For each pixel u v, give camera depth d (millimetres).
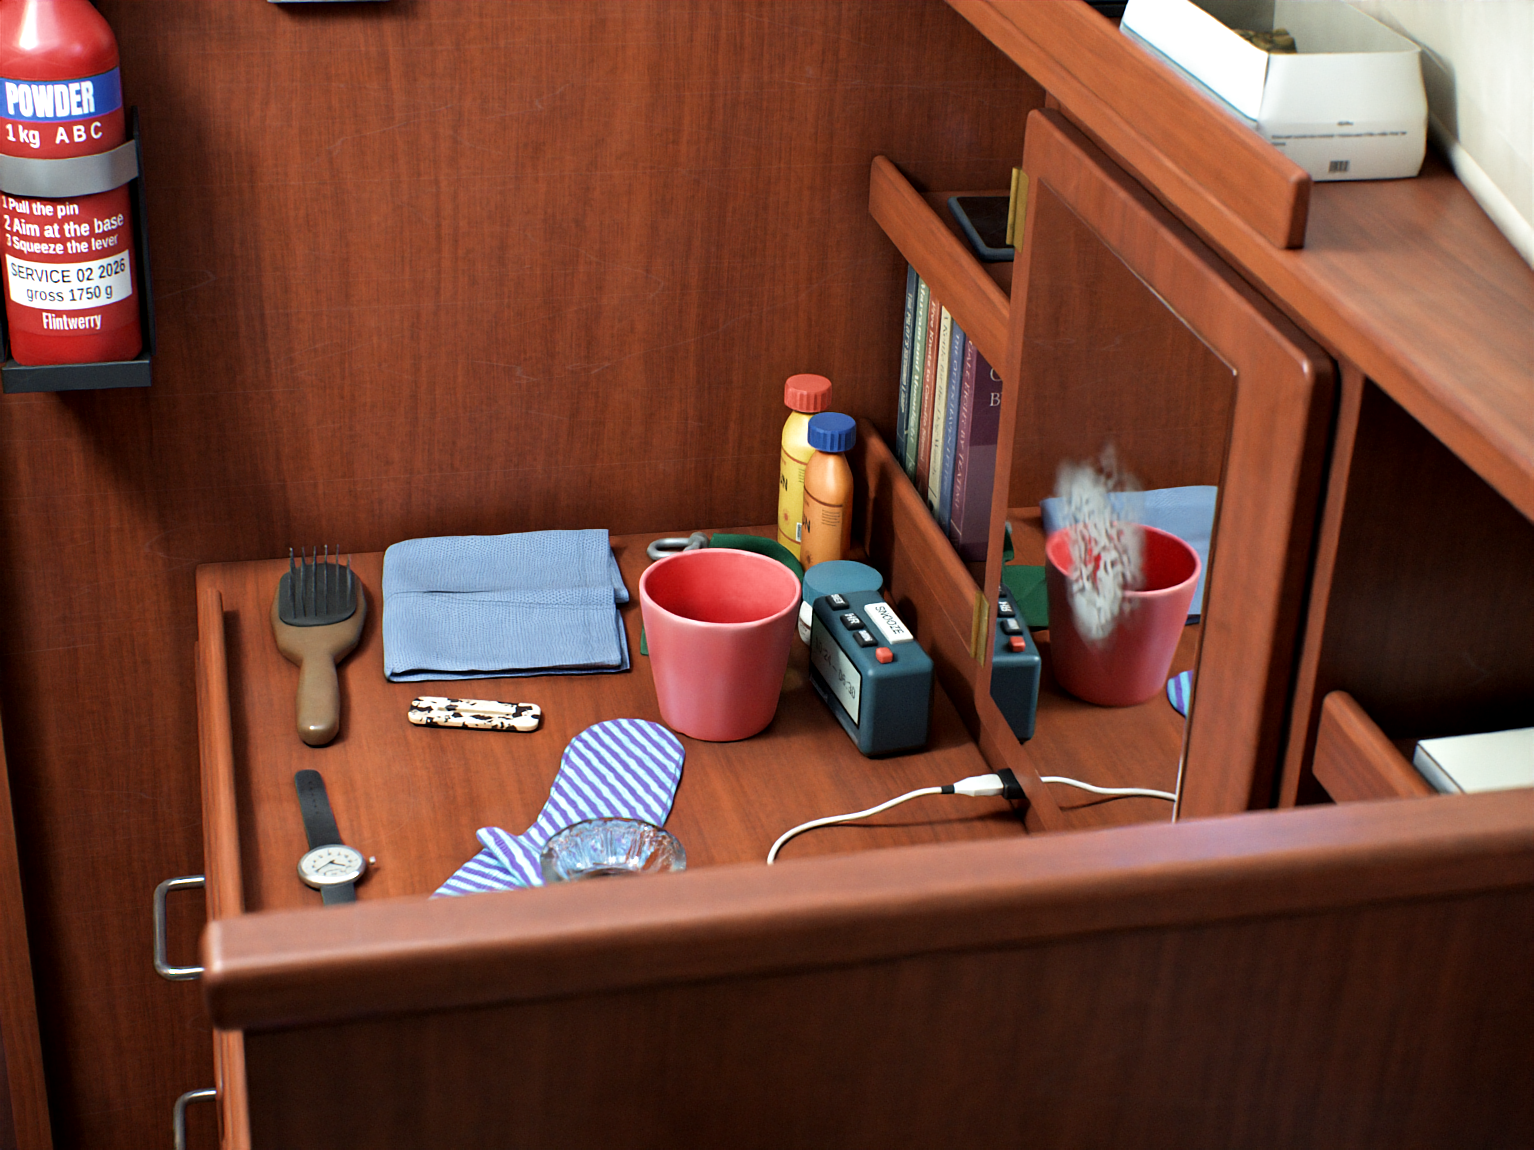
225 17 1610
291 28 1624
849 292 1809
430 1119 616
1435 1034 687
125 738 1836
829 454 1722
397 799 1515
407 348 1747
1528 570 1093
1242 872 639
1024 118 1779
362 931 595
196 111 1634
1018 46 1374
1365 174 1158
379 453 1779
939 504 1759
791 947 614
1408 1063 690
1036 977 643
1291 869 642
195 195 1660
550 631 1695
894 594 1782
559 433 1806
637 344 1788
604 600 1726
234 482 1762
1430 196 1143
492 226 1720
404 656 1641
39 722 1813
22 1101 1922
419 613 1694
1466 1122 707
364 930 595
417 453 1786
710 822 1507
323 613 1677
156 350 1639
